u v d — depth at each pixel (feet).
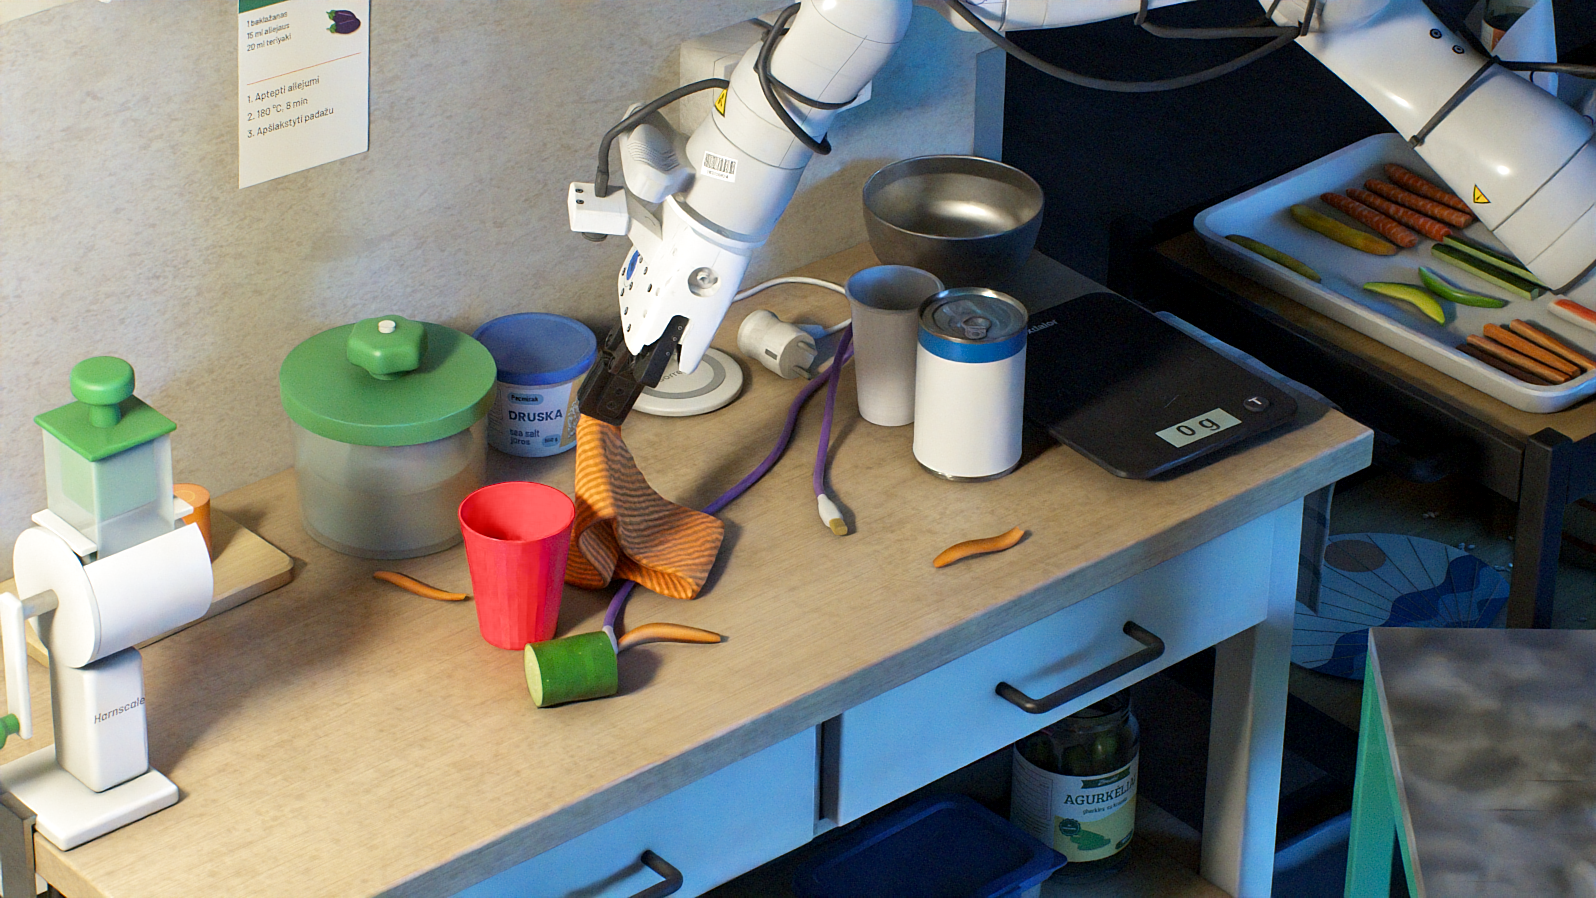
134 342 10.135
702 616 10.050
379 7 10.223
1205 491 10.540
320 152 10.269
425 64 10.379
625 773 9.529
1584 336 11.648
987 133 11.727
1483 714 10.463
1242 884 11.321
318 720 9.678
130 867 9.217
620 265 11.044
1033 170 18.295
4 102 9.644
